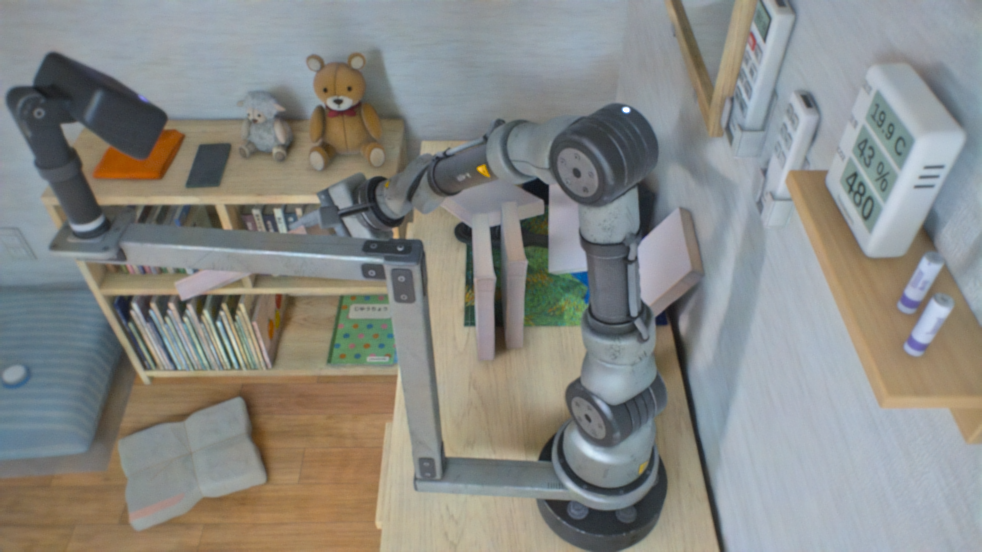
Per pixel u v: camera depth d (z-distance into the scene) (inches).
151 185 66.75
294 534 73.08
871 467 24.00
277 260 26.88
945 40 19.90
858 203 20.06
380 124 67.59
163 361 82.57
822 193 21.86
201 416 79.30
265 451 79.29
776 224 30.54
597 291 29.45
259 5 66.14
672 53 50.23
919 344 17.50
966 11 19.01
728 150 38.39
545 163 27.20
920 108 17.91
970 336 18.23
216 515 74.39
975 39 18.66
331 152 68.05
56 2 65.69
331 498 75.67
